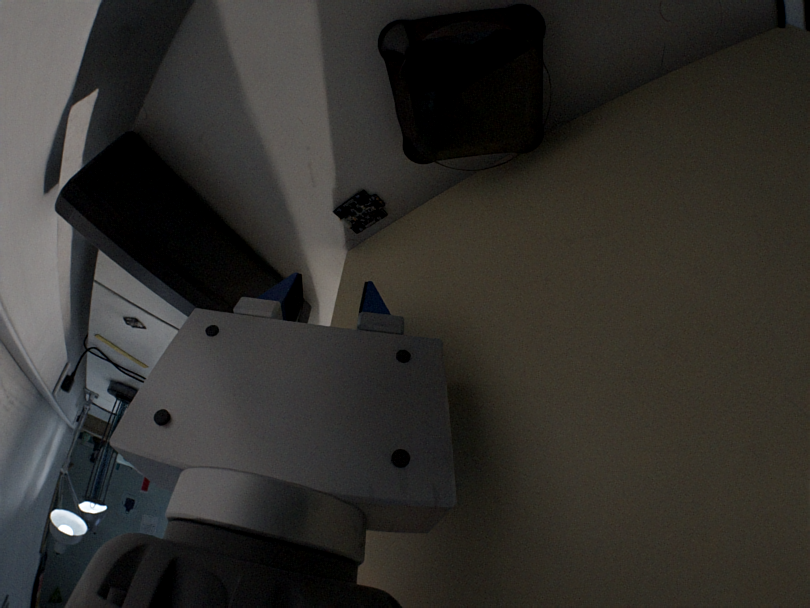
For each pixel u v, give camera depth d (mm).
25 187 123
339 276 368
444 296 202
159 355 605
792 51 88
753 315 81
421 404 113
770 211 87
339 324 268
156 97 193
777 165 89
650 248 124
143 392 95
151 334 526
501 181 224
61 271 352
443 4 153
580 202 166
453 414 153
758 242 88
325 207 290
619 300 125
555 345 136
